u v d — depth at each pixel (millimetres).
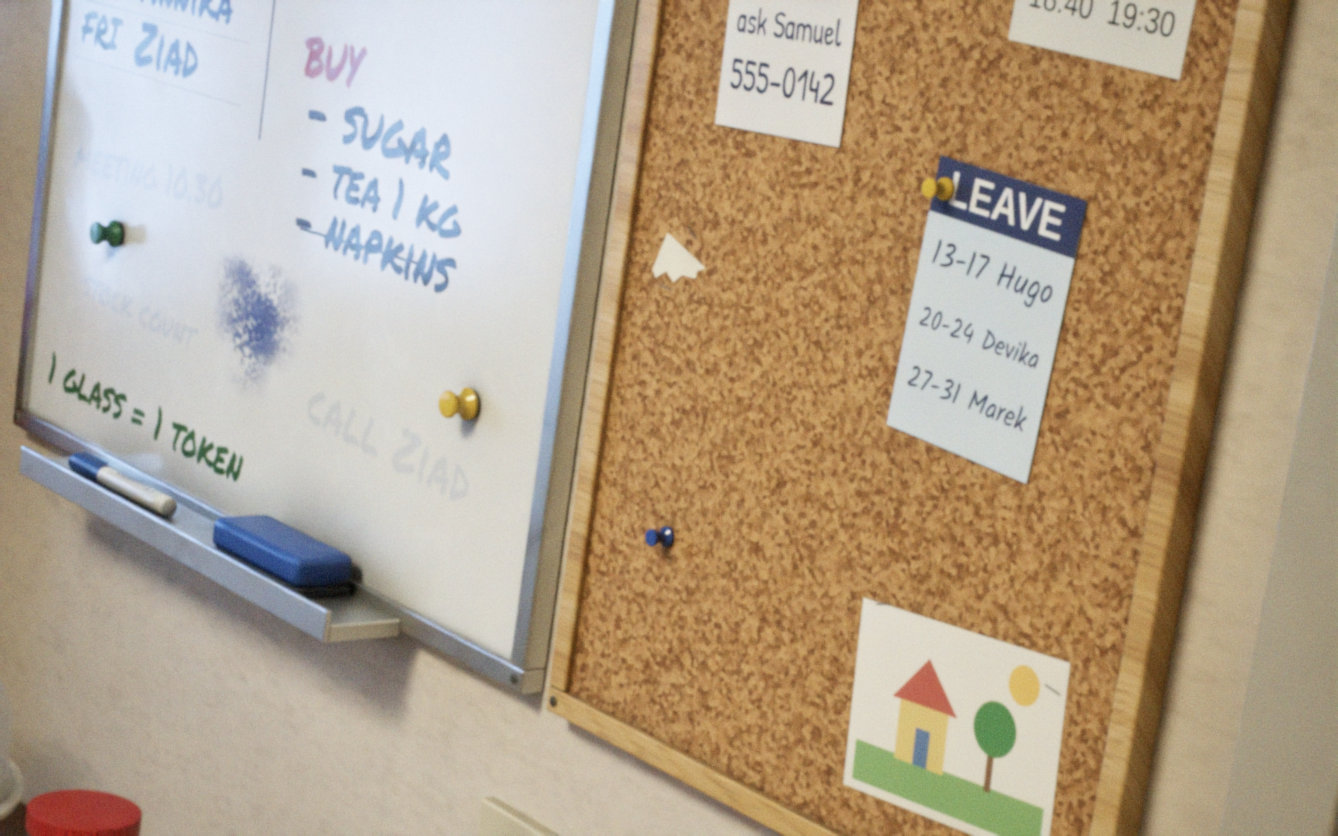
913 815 1444
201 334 2004
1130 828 1339
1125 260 1327
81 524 2180
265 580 1818
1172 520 1302
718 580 1562
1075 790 1357
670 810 1623
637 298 1614
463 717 1783
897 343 1448
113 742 2146
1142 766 1333
